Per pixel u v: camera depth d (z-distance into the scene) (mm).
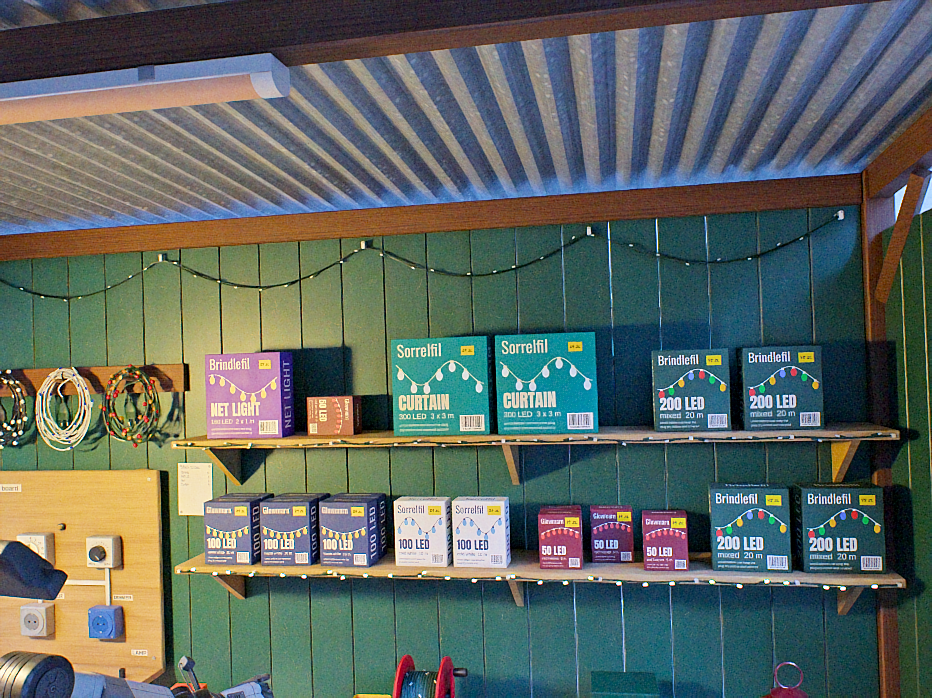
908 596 1793
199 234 2228
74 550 2274
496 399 2085
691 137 1727
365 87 1440
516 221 2058
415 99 1501
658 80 1432
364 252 2158
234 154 1775
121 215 2321
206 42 1046
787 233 1951
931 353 1616
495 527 1893
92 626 2212
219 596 2232
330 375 2173
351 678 2156
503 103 1510
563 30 994
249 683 1707
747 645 1963
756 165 1935
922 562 1704
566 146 1757
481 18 976
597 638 2033
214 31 1044
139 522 2236
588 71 1355
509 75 1372
